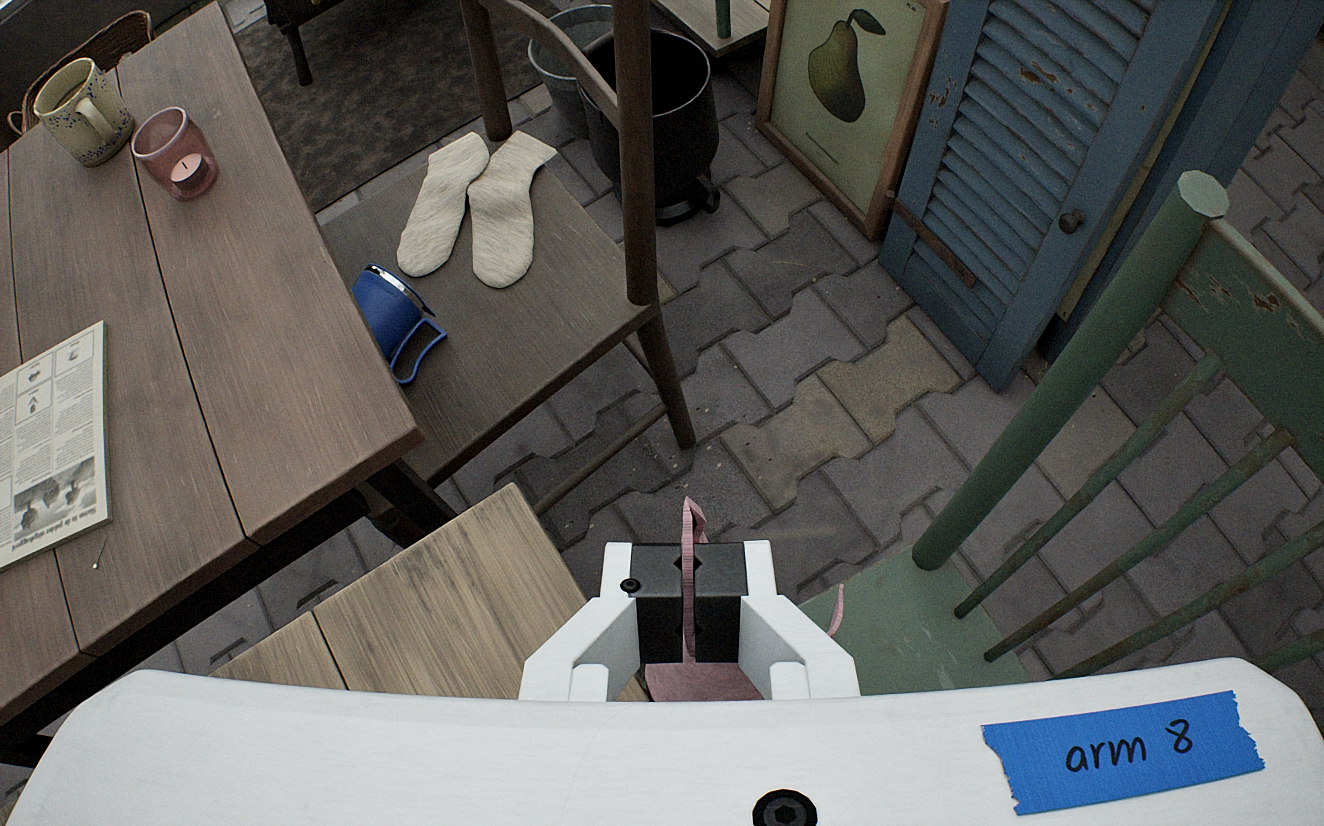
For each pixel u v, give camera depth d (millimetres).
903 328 1400
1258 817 86
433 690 491
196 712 111
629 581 149
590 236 984
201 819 95
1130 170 850
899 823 95
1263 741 97
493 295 964
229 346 629
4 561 563
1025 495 1255
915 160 1208
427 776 104
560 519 1325
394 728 110
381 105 1774
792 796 100
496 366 924
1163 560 1181
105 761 100
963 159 1130
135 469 592
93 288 682
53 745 100
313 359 613
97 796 95
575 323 935
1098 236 974
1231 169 1074
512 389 909
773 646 139
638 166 747
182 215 702
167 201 714
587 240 982
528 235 985
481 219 997
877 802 98
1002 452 570
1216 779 93
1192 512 432
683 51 1367
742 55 1717
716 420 1368
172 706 111
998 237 1150
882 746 106
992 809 95
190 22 848
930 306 1379
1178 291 374
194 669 1277
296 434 588
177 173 701
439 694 489
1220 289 346
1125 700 107
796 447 1333
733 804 100
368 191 1670
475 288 971
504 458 1380
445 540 531
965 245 1230
